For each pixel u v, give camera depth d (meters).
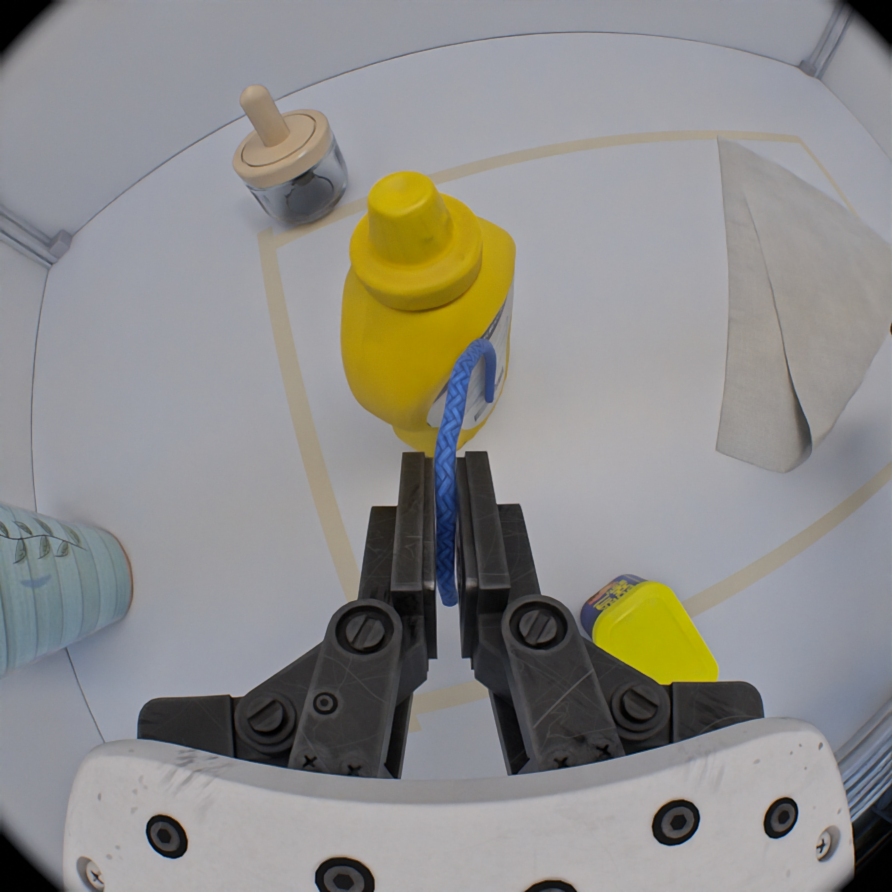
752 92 0.316
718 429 0.261
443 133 0.323
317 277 0.307
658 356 0.273
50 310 0.353
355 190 0.319
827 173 0.287
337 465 0.281
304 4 0.239
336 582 0.269
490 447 0.274
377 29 0.307
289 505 0.280
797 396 0.256
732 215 0.285
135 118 0.278
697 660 0.193
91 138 0.260
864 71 0.193
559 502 0.264
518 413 0.276
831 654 0.218
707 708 0.051
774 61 0.333
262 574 0.274
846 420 0.248
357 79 0.354
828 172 0.287
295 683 0.056
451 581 0.104
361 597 0.071
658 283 0.282
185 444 0.296
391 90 0.343
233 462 0.289
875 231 0.270
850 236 0.270
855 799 0.137
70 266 0.361
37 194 0.268
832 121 0.303
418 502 0.081
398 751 0.061
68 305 0.347
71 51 0.128
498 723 0.066
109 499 0.297
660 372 0.271
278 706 0.051
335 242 0.311
